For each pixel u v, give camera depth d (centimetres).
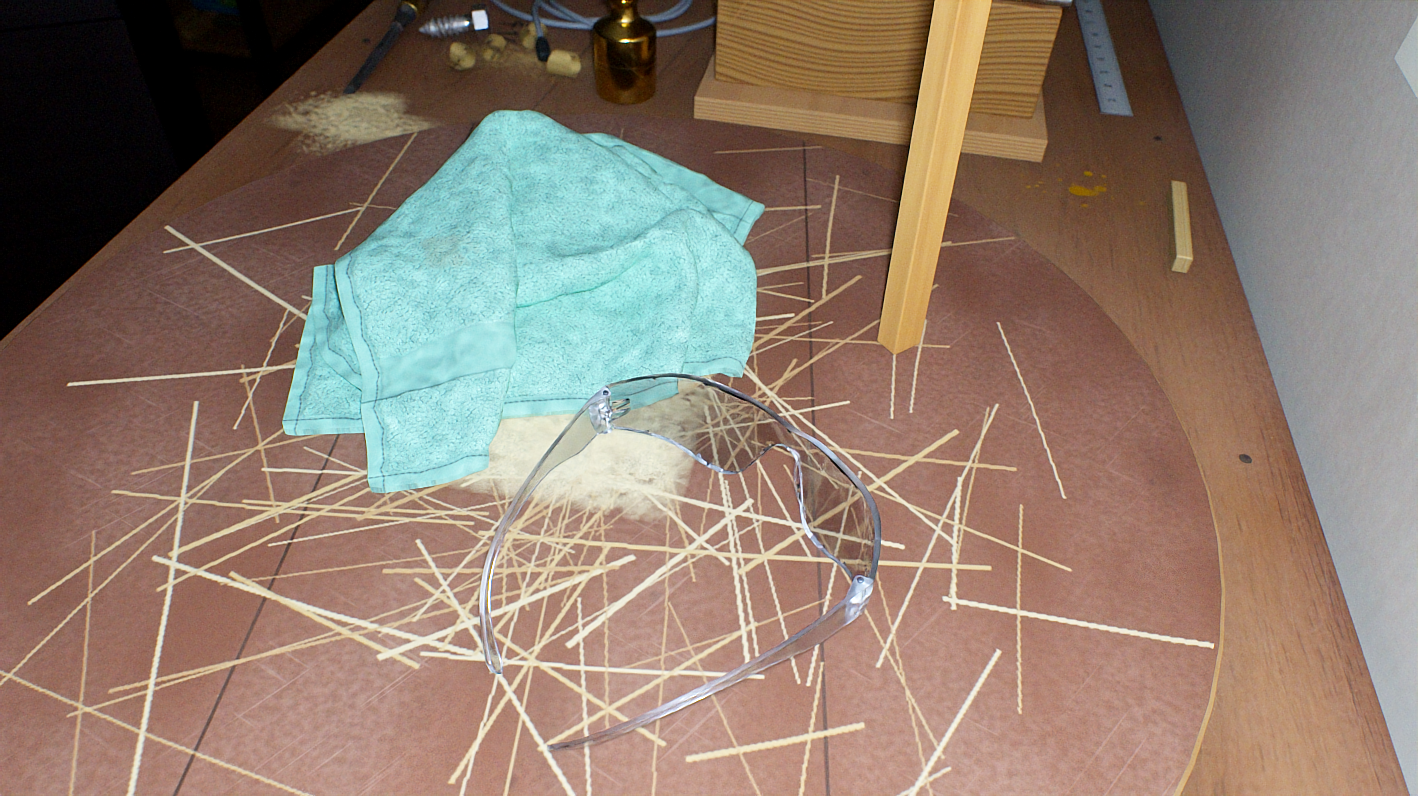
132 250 56.9
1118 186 71.0
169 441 46.8
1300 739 40.5
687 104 77.3
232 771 35.5
